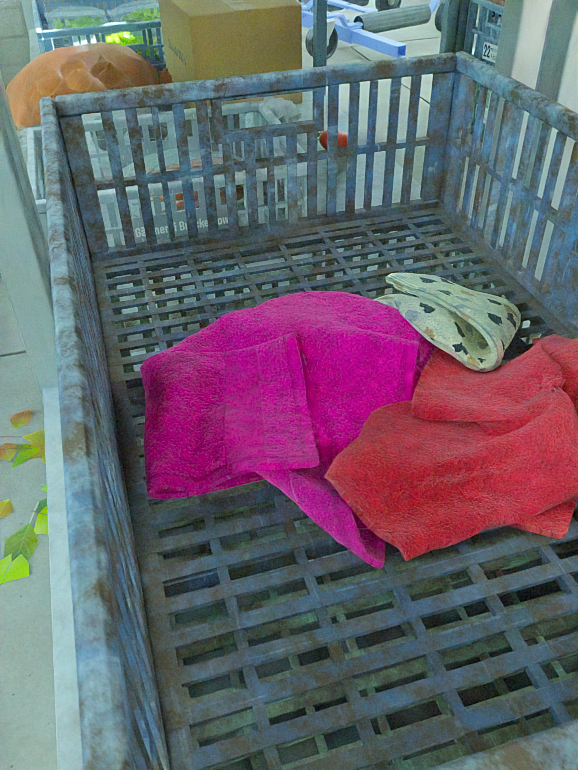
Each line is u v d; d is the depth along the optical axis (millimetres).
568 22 730
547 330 584
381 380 501
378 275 659
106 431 389
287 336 518
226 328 558
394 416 479
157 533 630
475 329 567
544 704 344
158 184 955
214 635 376
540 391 471
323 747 484
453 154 720
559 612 382
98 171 1294
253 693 351
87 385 303
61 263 375
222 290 645
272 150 671
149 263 684
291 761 491
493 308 560
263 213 1031
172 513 441
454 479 431
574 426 438
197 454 464
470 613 576
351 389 502
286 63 1493
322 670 360
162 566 602
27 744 711
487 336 527
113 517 310
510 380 488
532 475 433
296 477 435
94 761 179
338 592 395
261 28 1432
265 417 484
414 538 402
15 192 667
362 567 614
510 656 363
